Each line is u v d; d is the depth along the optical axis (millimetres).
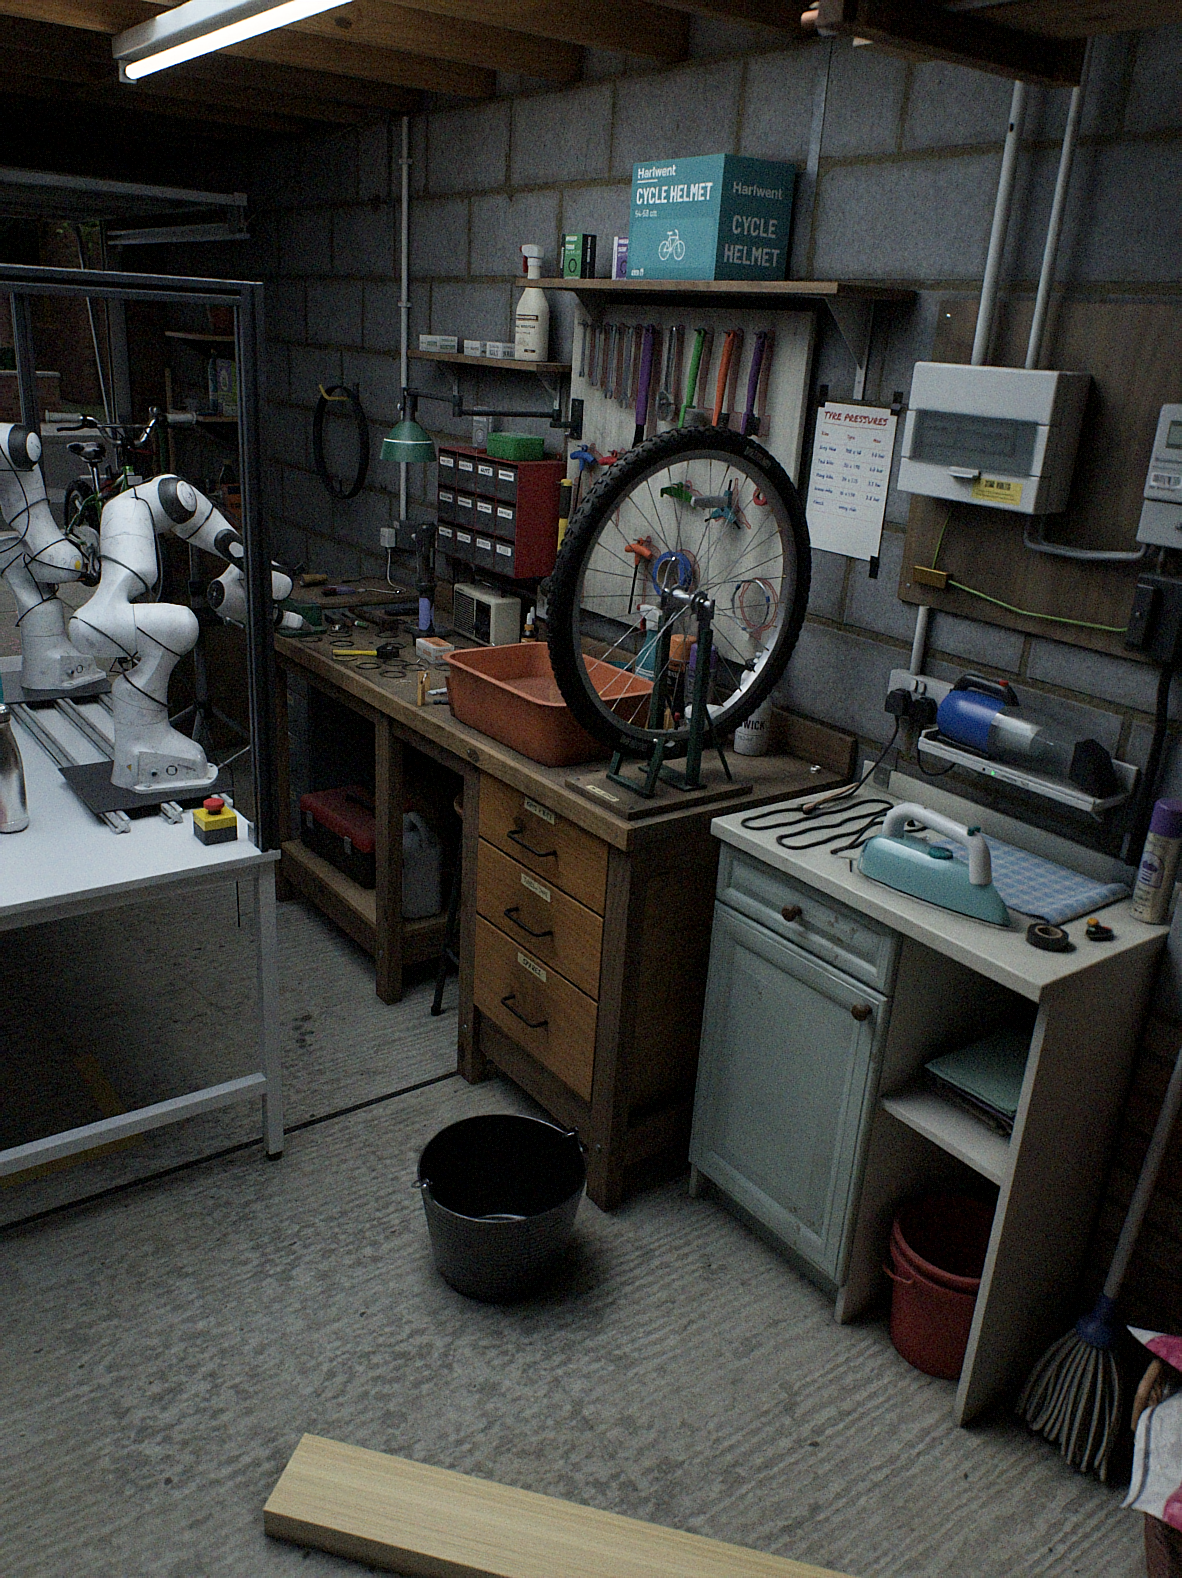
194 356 5364
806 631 2693
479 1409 2139
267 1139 2709
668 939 2558
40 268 1910
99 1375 2161
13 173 3664
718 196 2410
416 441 3225
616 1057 2497
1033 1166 2008
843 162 2412
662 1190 2712
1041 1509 2017
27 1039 3119
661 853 2391
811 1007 2269
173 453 5180
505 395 3484
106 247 5363
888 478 2443
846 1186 2265
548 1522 1886
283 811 3819
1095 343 2043
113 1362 2189
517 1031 2803
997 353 2193
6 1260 2404
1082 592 2134
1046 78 1731
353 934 3503
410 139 3671
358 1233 2531
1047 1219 2105
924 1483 2051
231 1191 2628
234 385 4884
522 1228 2276
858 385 2462
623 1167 2620
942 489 2218
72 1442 2032
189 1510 1929
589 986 2531
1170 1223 2089
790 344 2545
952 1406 2203
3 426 2955
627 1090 2548
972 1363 2111
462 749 2753
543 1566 1819
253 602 2283
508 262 3369
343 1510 1885
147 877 2330
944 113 2216
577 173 3071
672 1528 1889
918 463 2251
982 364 2183
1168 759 2071
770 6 2363
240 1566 1849
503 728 2688
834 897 2140
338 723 3956
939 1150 2386
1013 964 1878
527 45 2936
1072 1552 1948
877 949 2119
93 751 2952
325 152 4109
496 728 2714
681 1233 2586
